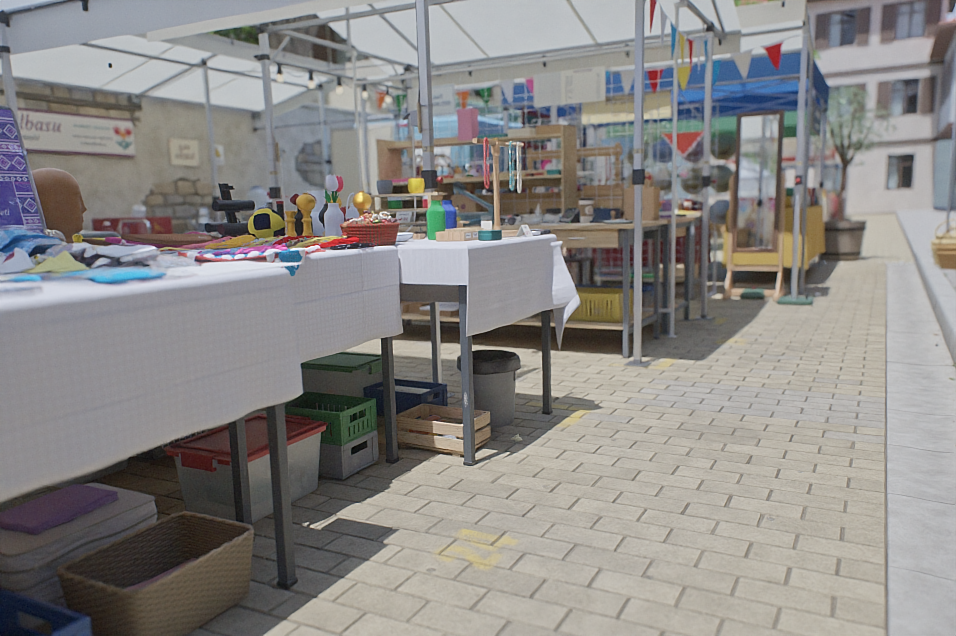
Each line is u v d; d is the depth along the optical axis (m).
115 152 7.708
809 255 7.685
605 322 4.446
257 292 1.618
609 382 3.712
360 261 2.365
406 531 2.077
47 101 7.121
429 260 2.504
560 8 5.644
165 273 1.508
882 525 2.038
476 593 1.735
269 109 4.984
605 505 2.213
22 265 1.737
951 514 2.115
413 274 2.542
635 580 1.774
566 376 3.866
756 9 5.845
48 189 2.562
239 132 9.188
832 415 3.059
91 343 1.285
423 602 1.705
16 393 1.180
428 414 2.933
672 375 3.829
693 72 7.132
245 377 1.603
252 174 9.393
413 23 6.143
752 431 2.876
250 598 1.745
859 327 5.046
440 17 5.989
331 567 1.882
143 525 1.876
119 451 1.341
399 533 2.065
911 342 4.527
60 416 1.244
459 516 2.165
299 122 10.112
